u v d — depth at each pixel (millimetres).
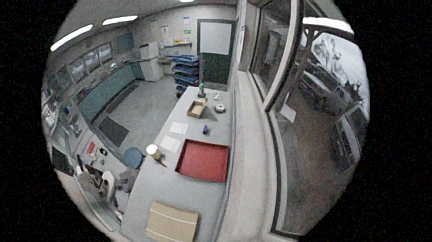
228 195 358
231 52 2344
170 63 3174
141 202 281
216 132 759
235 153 535
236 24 1800
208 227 213
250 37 821
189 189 423
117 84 2418
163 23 2151
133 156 832
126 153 836
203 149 642
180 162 557
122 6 633
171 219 221
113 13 674
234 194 297
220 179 477
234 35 2032
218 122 837
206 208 326
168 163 544
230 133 752
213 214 292
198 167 539
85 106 1188
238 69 1132
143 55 2523
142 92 2684
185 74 2107
